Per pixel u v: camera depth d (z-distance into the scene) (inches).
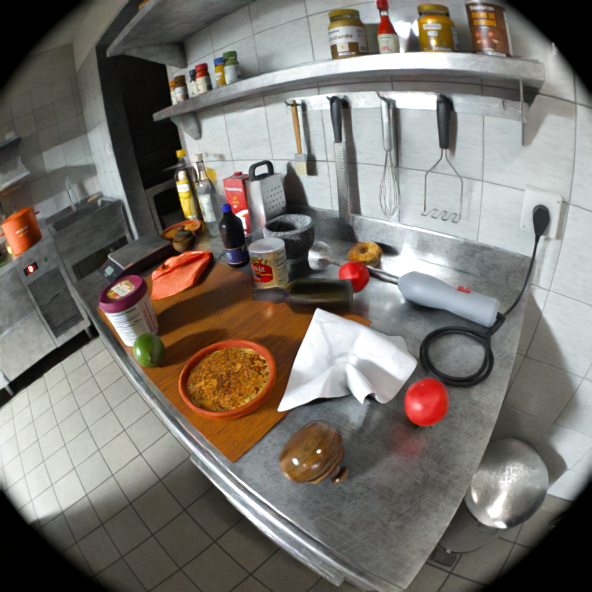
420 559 8.76
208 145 42.53
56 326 72.56
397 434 14.69
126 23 46.83
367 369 17.89
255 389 17.81
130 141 72.83
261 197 32.47
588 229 15.88
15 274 59.30
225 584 29.73
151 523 38.40
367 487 12.51
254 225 35.17
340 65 18.23
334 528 10.99
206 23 28.63
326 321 18.24
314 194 34.51
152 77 92.22
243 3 24.18
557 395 23.23
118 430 55.88
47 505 37.24
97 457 49.57
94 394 65.08
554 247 18.94
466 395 15.64
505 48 11.62
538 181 17.72
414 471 12.67
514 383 27.09
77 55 62.96
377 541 10.05
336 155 28.30
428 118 21.71
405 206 27.73
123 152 72.43
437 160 23.23
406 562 8.82
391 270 27.86
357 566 9.21
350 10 16.81
